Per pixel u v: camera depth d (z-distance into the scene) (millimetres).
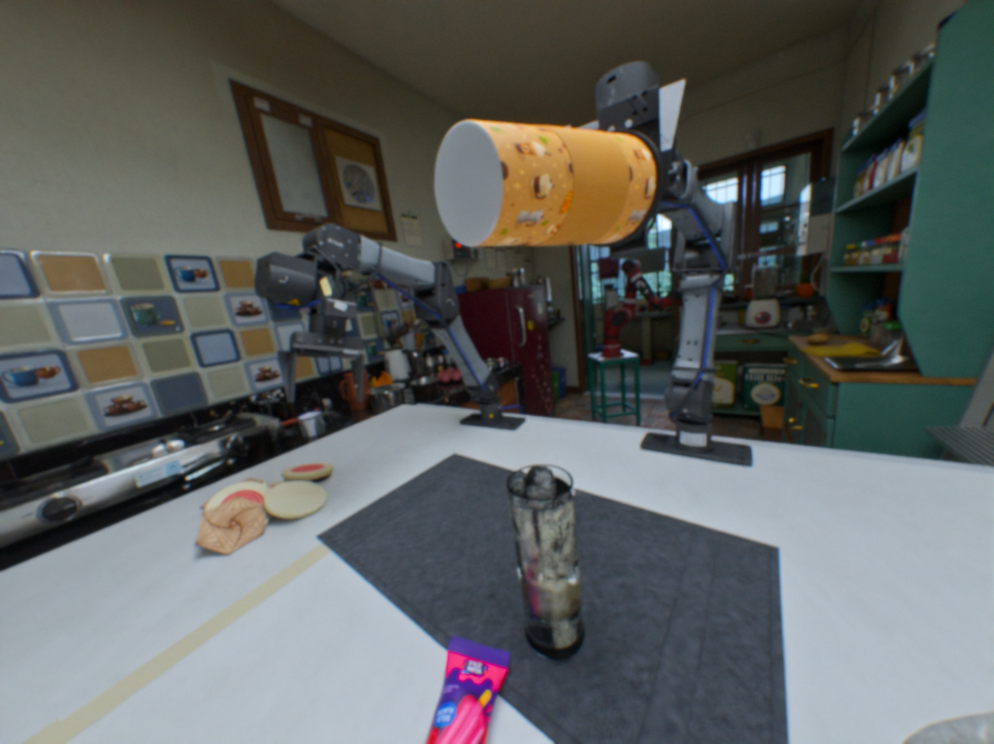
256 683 319
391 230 2090
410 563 442
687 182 449
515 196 159
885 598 325
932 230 929
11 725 309
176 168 1265
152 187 1212
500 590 384
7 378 969
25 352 993
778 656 285
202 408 1328
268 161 1514
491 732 261
